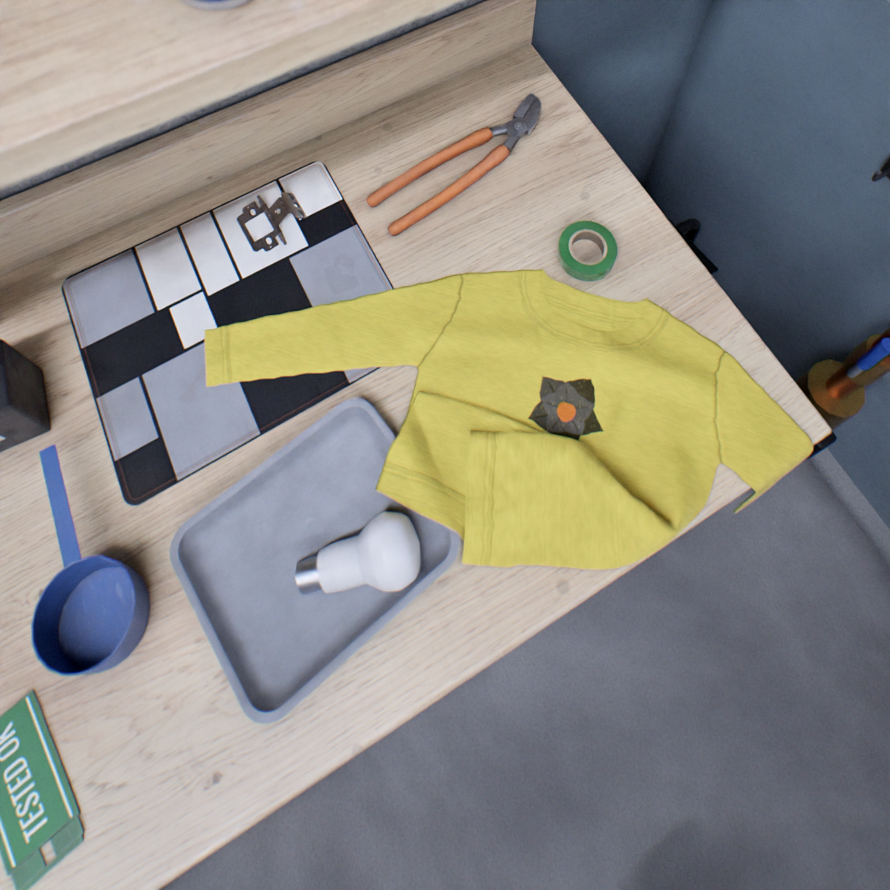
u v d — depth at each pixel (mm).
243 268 875
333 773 1303
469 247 888
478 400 789
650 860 1239
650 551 702
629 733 1330
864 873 1228
